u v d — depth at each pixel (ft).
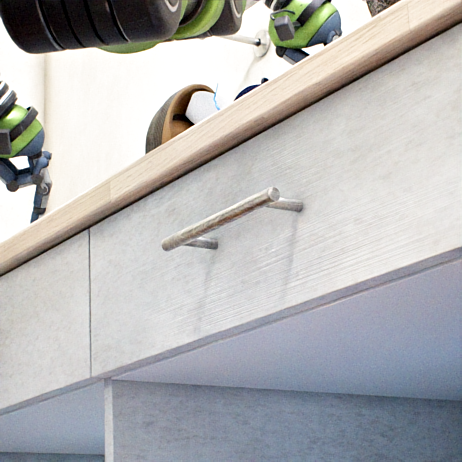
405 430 5.077
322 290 3.398
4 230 9.104
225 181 3.858
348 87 3.402
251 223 3.715
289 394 4.827
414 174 3.142
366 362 4.331
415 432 5.101
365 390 4.910
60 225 4.657
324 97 3.514
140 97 8.285
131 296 4.264
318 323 3.693
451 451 5.175
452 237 3.004
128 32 3.120
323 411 4.891
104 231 4.478
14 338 5.012
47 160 5.789
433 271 3.156
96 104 8.804
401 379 4.696
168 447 4.504
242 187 3.776
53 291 4.766
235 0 4.325
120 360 4.278
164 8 3.103
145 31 3.118
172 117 4.676
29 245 4.864
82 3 3.051
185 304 3.971
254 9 7.264
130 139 8.335
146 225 4.233
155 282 4.141
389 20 3.206
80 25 3.097
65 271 4.700
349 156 3.365
